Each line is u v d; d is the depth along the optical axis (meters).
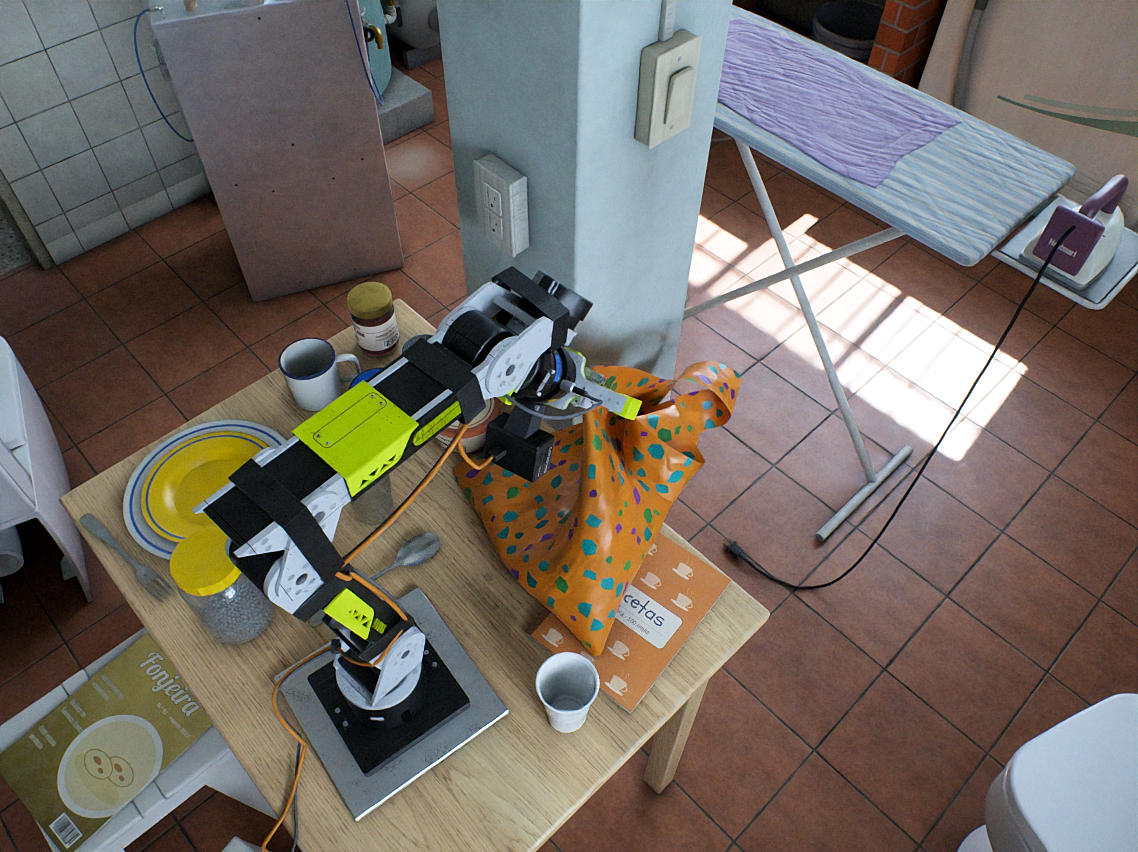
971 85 2.677
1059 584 1.977
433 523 1.193
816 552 2.022
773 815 1.662
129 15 2.326
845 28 3.165
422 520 1.195
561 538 1.050
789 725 1.770
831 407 2.295
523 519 1.132
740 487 2.133
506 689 1.049
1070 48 2.407
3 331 2.427
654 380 1.141
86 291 2.531
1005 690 1.820
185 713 1.310
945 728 1.769
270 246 2.388
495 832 0.949
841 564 2.004
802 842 1.632
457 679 1.046
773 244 2.699
